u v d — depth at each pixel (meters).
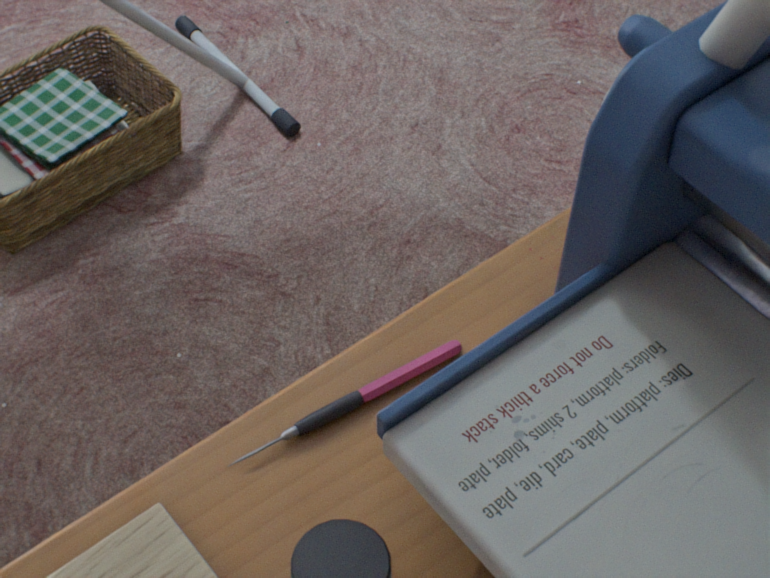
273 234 1.863
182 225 1.874
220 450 0.620
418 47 2.125
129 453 1.627
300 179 1.933
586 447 0.529
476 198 1.907
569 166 1.949
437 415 0.539
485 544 0.502
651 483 0.518
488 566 0.508
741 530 0.505
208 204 1.901
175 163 1.955
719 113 0.516
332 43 2.131
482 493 0.515
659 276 0.587
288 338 1.743
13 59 2.108
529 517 0.508
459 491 0.516
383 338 0.663
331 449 0.621
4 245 1.820
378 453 0.619
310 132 1.997
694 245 0.603
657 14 2.177
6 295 1.791
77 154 1.840
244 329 1.753
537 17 2.173
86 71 2.088
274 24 2.163
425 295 1.790
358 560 0.542
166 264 1.827
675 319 0.571
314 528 0.551
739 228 0.554
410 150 1.971
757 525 0.506
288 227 1.871
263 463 0.616
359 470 0.613
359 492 0.605
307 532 0.550
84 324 1.759
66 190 1.814
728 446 0.529
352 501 0.602
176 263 1.828
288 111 2.027
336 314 1.769
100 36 1.980
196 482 0.609
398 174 1.939
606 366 0.555
